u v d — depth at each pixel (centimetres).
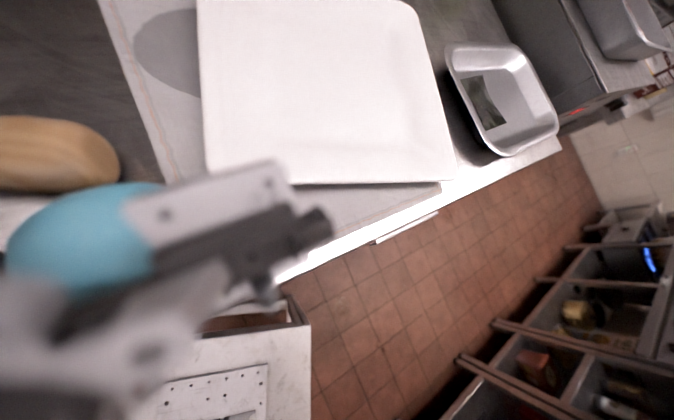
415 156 20.5
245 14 16.6
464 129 27.4
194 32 16.1
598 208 244.9
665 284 107.7
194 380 39.1
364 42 22.3
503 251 158.5
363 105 20.4
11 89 11.4
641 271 156.5
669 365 74.9
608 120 63.8
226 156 13.2
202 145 14.7
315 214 6.3
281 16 18.8
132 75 13.8
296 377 46.8
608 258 170.2
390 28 23.6
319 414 88.2
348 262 107.7
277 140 15.8
